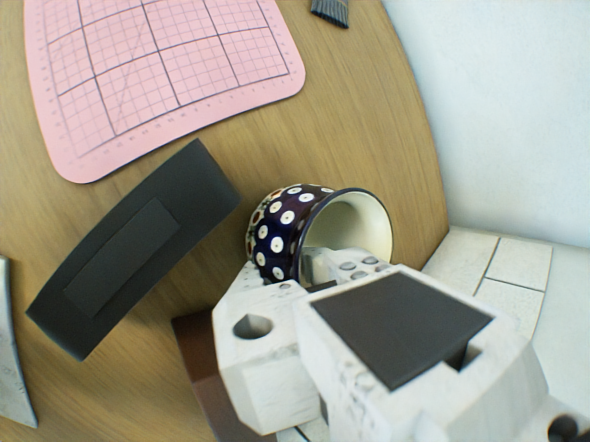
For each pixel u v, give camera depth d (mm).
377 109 268
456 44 238
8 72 78
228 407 119
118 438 147
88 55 113
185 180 106
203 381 111
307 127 221
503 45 185
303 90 214
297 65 203
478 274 288
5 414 70
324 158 235
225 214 118
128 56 130
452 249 357
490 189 319
